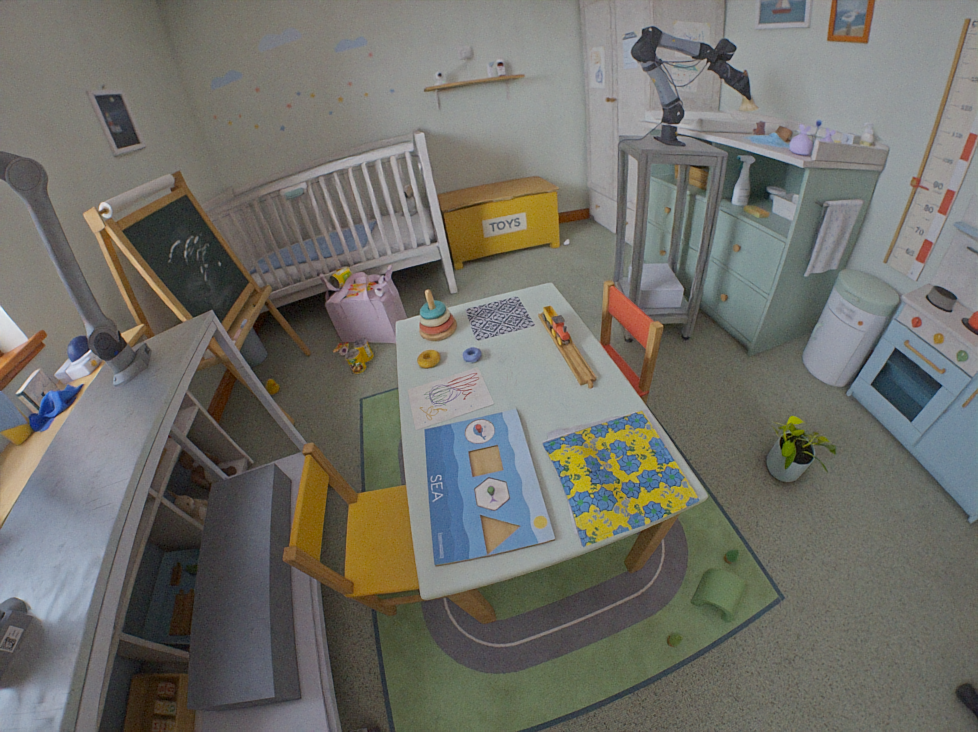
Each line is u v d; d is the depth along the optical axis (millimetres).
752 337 1399
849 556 739
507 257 2448
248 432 1455
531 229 2347
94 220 681
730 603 689
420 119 2085
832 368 1200
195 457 895
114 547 273
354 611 861
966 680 363
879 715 411
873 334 1018
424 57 1829
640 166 1096
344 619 842
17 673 132
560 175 2600
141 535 648
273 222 2203
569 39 1937
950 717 327
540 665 723
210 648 516
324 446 1357
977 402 620
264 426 1476
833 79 979
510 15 1764
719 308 1574
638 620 773
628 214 2240
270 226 2212
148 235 896
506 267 2331
